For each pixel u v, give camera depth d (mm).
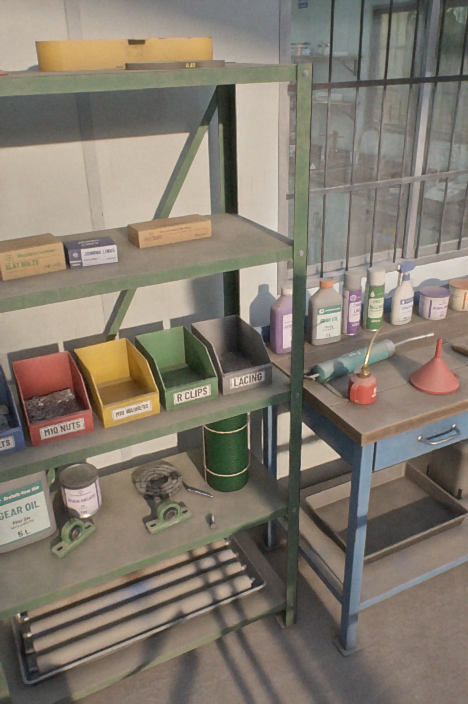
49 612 1977
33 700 1761
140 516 1847
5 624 1998
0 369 1602
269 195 1989
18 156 1613
